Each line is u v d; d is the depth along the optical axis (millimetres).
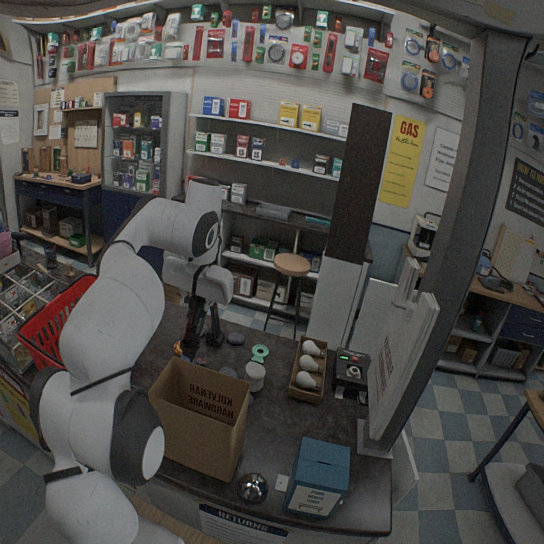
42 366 802
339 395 1064
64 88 2818
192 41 2457
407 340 655
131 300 355
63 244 3156
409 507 1389
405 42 2078
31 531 950
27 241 3364
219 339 1201
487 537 1169
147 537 393
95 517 256
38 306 1085
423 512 1341
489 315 2469
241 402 773
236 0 2151
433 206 2567
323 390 1083
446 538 1166
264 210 2633
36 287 1244
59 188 2856
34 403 281
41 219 3428
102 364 297
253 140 2604
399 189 2588
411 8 467
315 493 606
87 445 270
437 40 1860
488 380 2456
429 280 668
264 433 887
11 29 2517
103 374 300
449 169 2398
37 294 1049
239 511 669
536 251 2337
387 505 690
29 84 2873
